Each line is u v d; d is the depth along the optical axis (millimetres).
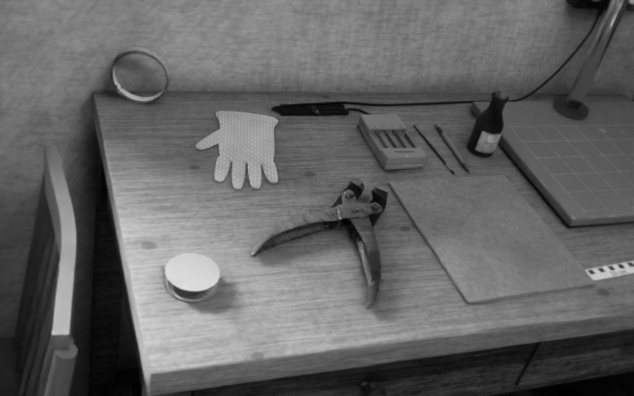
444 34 1419
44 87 1230
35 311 1269
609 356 1211
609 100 1631
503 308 1045
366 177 1223
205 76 1312
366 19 1345
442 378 1092
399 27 1378
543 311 1057
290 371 922
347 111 1356
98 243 1383
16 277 1450
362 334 954
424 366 1058
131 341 1659
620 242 1226
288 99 1363
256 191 1136
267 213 1102
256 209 1104
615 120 1510
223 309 940
